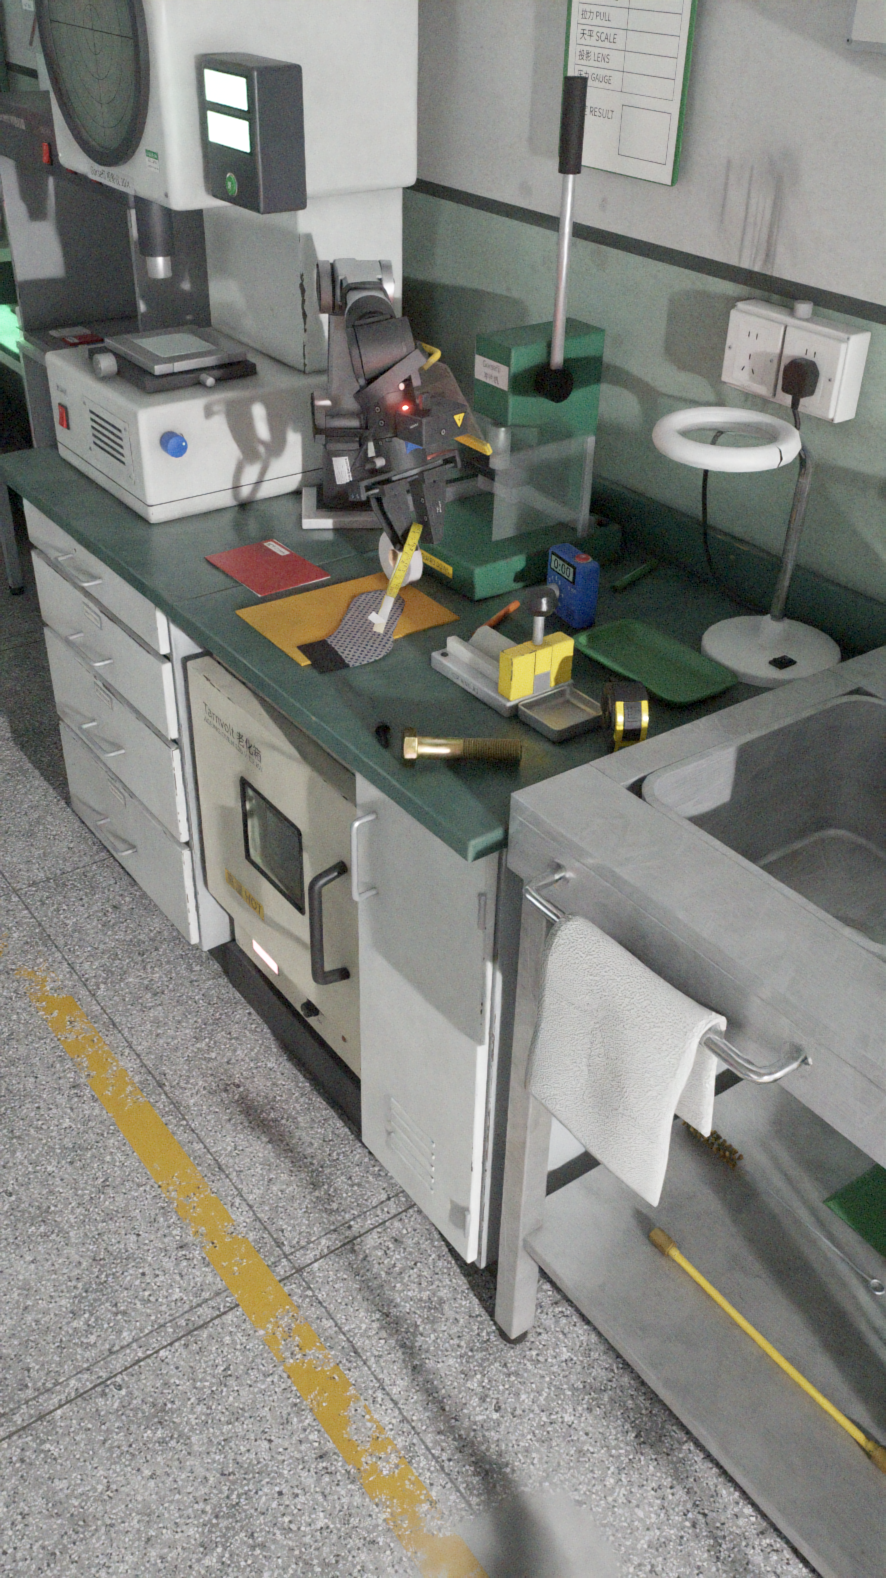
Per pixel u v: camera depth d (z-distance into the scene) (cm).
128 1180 199.5
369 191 196.9
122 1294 183.5
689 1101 120.4
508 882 142.7
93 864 263.2
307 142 183.7
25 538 392.2
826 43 149.5
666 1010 113.4
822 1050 107.7
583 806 131.3
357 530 199.2
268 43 174.6
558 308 171.1
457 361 220.6
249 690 189.4
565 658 155.9
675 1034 112.7
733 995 114.6
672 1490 162.9
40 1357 175.6
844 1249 165.4
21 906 252.0
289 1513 159.6
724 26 159.5
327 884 173.0
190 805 212.2
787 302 164.1
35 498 208.9
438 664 163.0
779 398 163.8
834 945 114.6
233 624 173.0
